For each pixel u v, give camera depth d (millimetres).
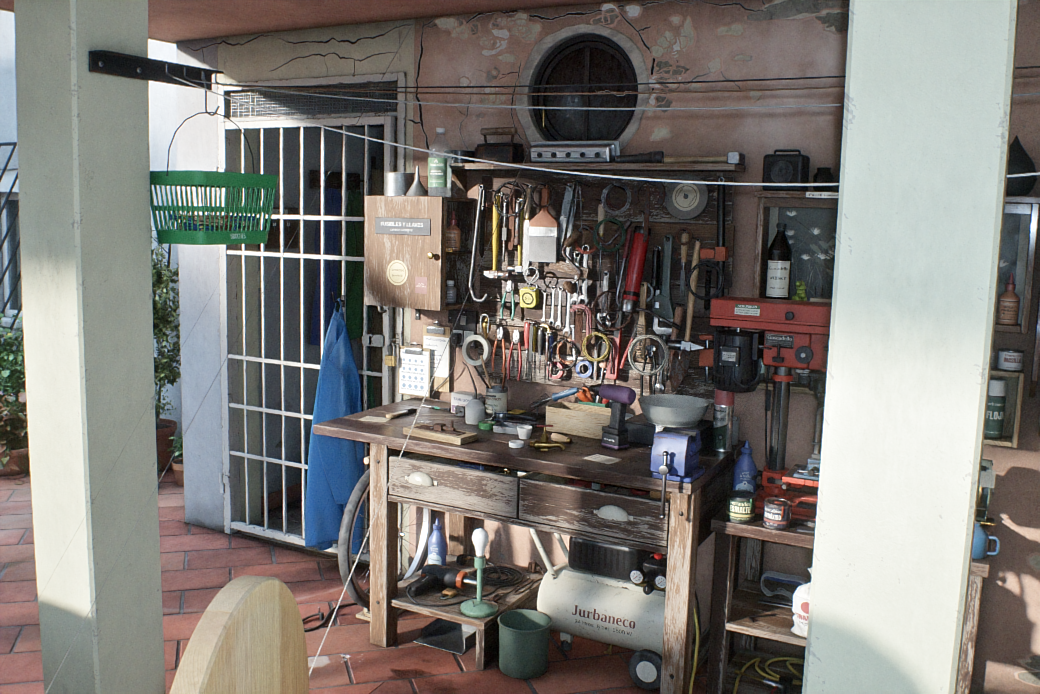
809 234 3056
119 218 1946
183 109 4274
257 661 836
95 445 1941
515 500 3004
